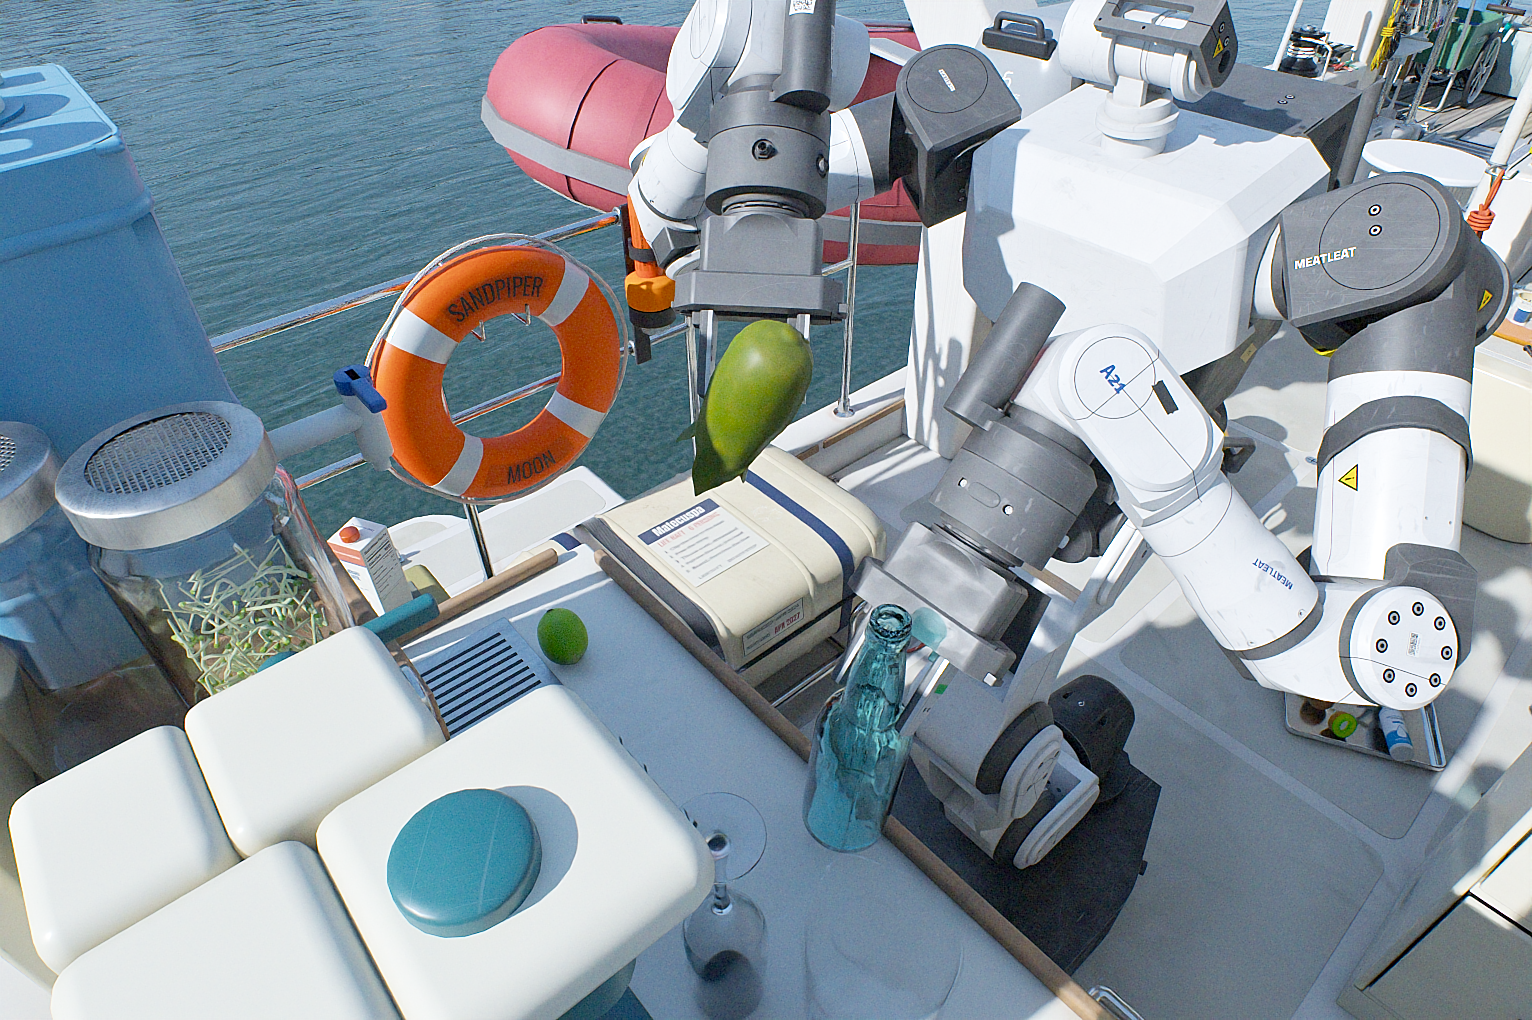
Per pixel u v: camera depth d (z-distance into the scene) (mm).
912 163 898
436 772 309
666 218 813
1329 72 3200
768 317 640
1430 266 551
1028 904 1421
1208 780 1786
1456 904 1262
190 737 324
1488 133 5309
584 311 1673
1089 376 515
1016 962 652
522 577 972
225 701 333
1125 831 1518
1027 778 1088
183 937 262
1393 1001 1325
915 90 823
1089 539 959
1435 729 1846
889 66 3883
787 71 574
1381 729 1870
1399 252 567
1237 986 1467
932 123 810
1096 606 986
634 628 921
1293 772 1795
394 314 1459
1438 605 534
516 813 284
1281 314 678
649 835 290
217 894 273
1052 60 1584
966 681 1097
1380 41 3354
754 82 602
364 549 1431
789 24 574
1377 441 576
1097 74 667
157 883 278
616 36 2861
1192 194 645
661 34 3117
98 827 290
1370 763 1806
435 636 914
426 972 255
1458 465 564
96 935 267
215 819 299
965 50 825
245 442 349
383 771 316
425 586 1653
